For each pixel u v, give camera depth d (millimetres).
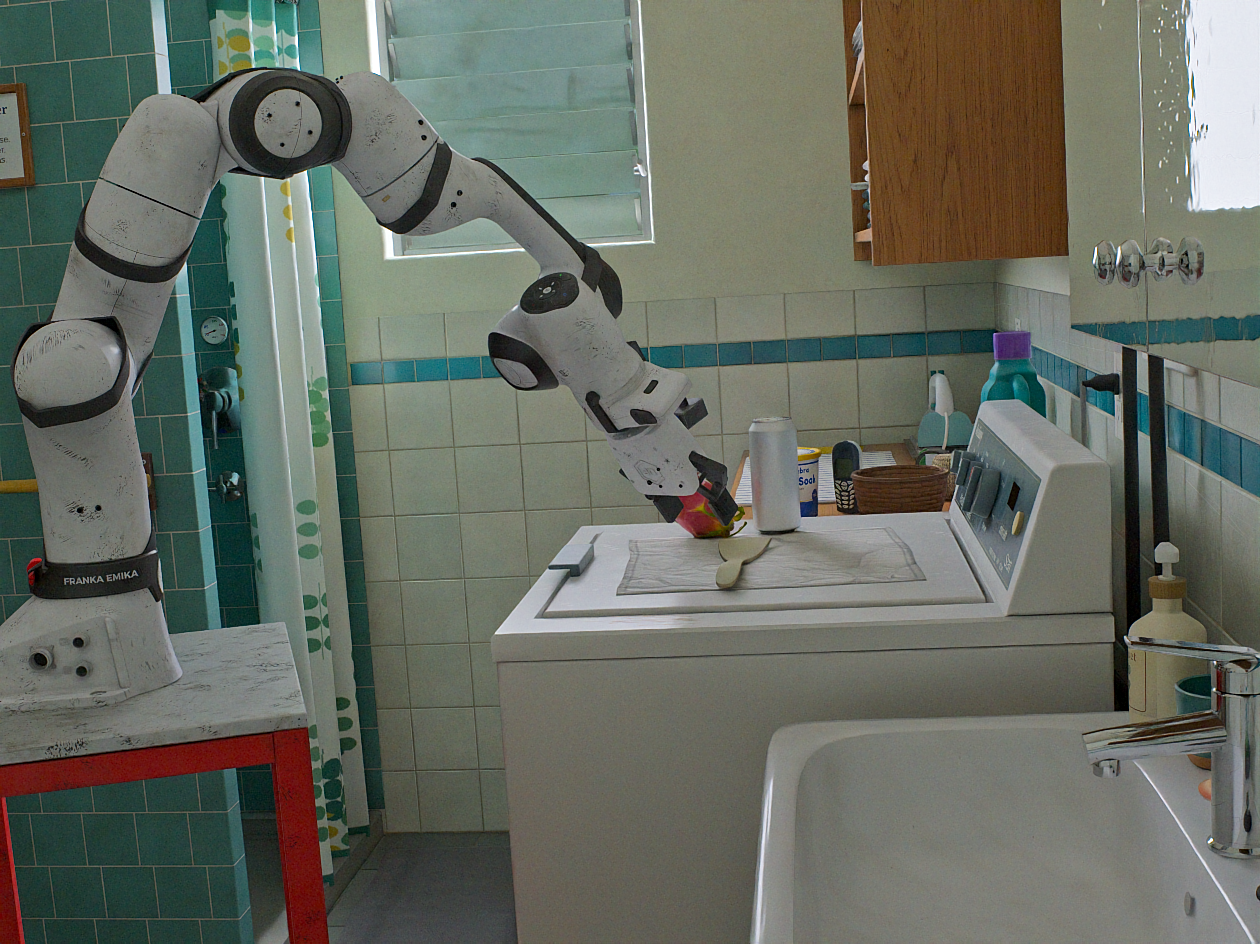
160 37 2594
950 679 1658
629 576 1942
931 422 3139
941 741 1549
